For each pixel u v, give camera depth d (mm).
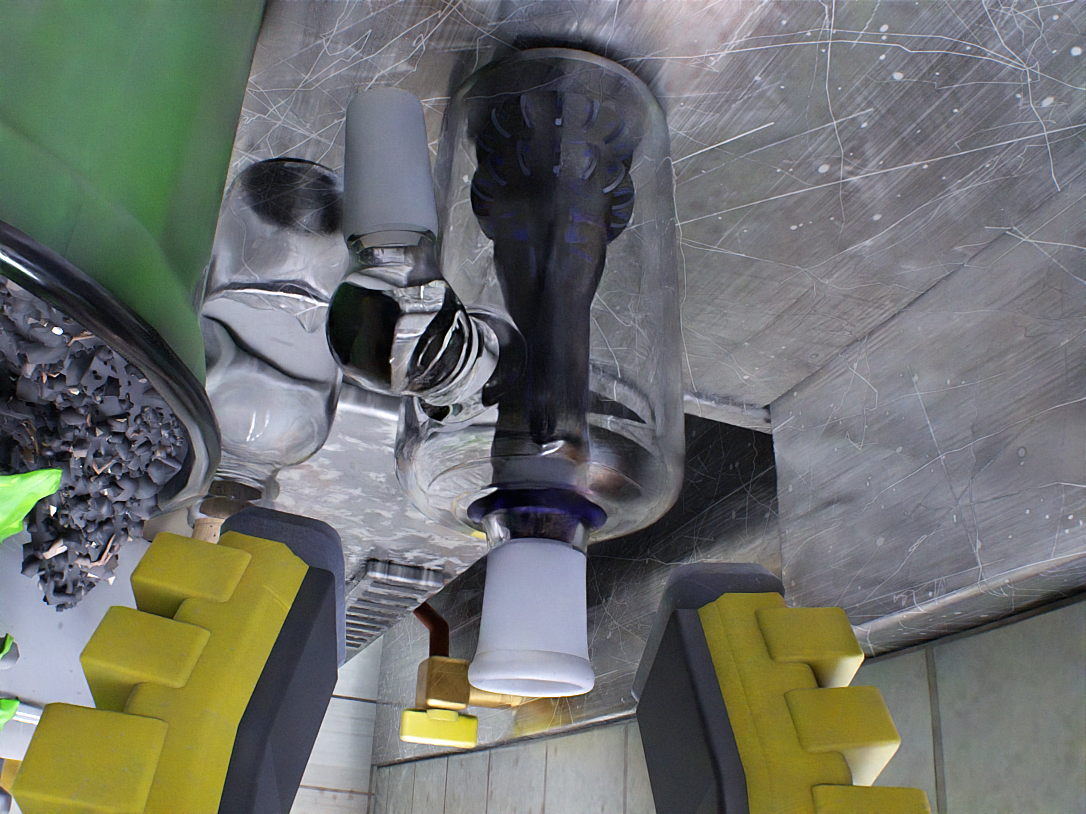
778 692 79
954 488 221
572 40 176
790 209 219
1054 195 205
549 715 480
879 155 199
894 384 254
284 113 197
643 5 166
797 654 82
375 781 866
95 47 105
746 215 223
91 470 118
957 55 169
